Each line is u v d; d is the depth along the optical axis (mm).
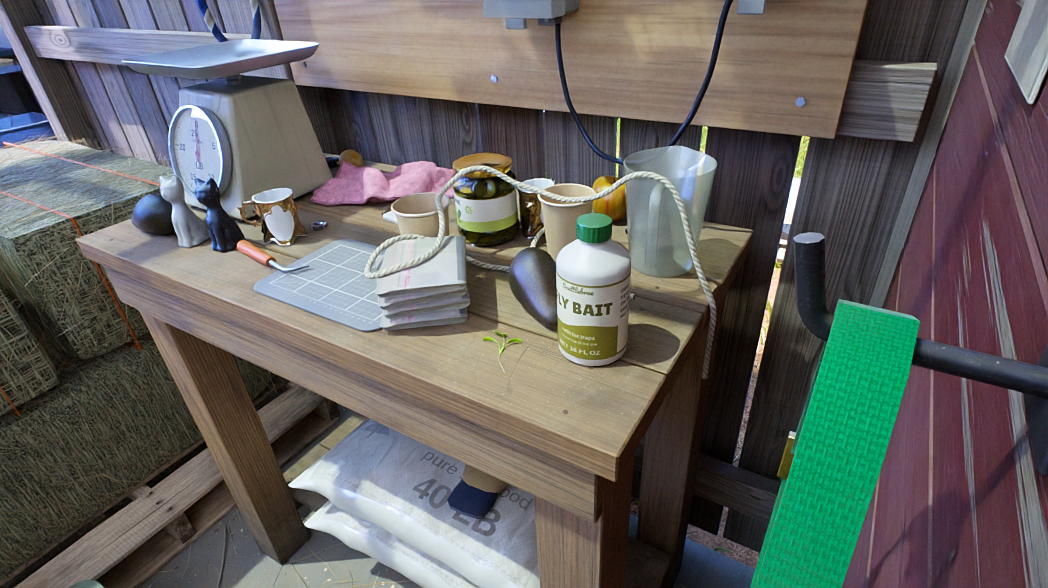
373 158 1342
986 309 300
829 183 848
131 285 948
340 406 1887
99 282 1288
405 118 1228
